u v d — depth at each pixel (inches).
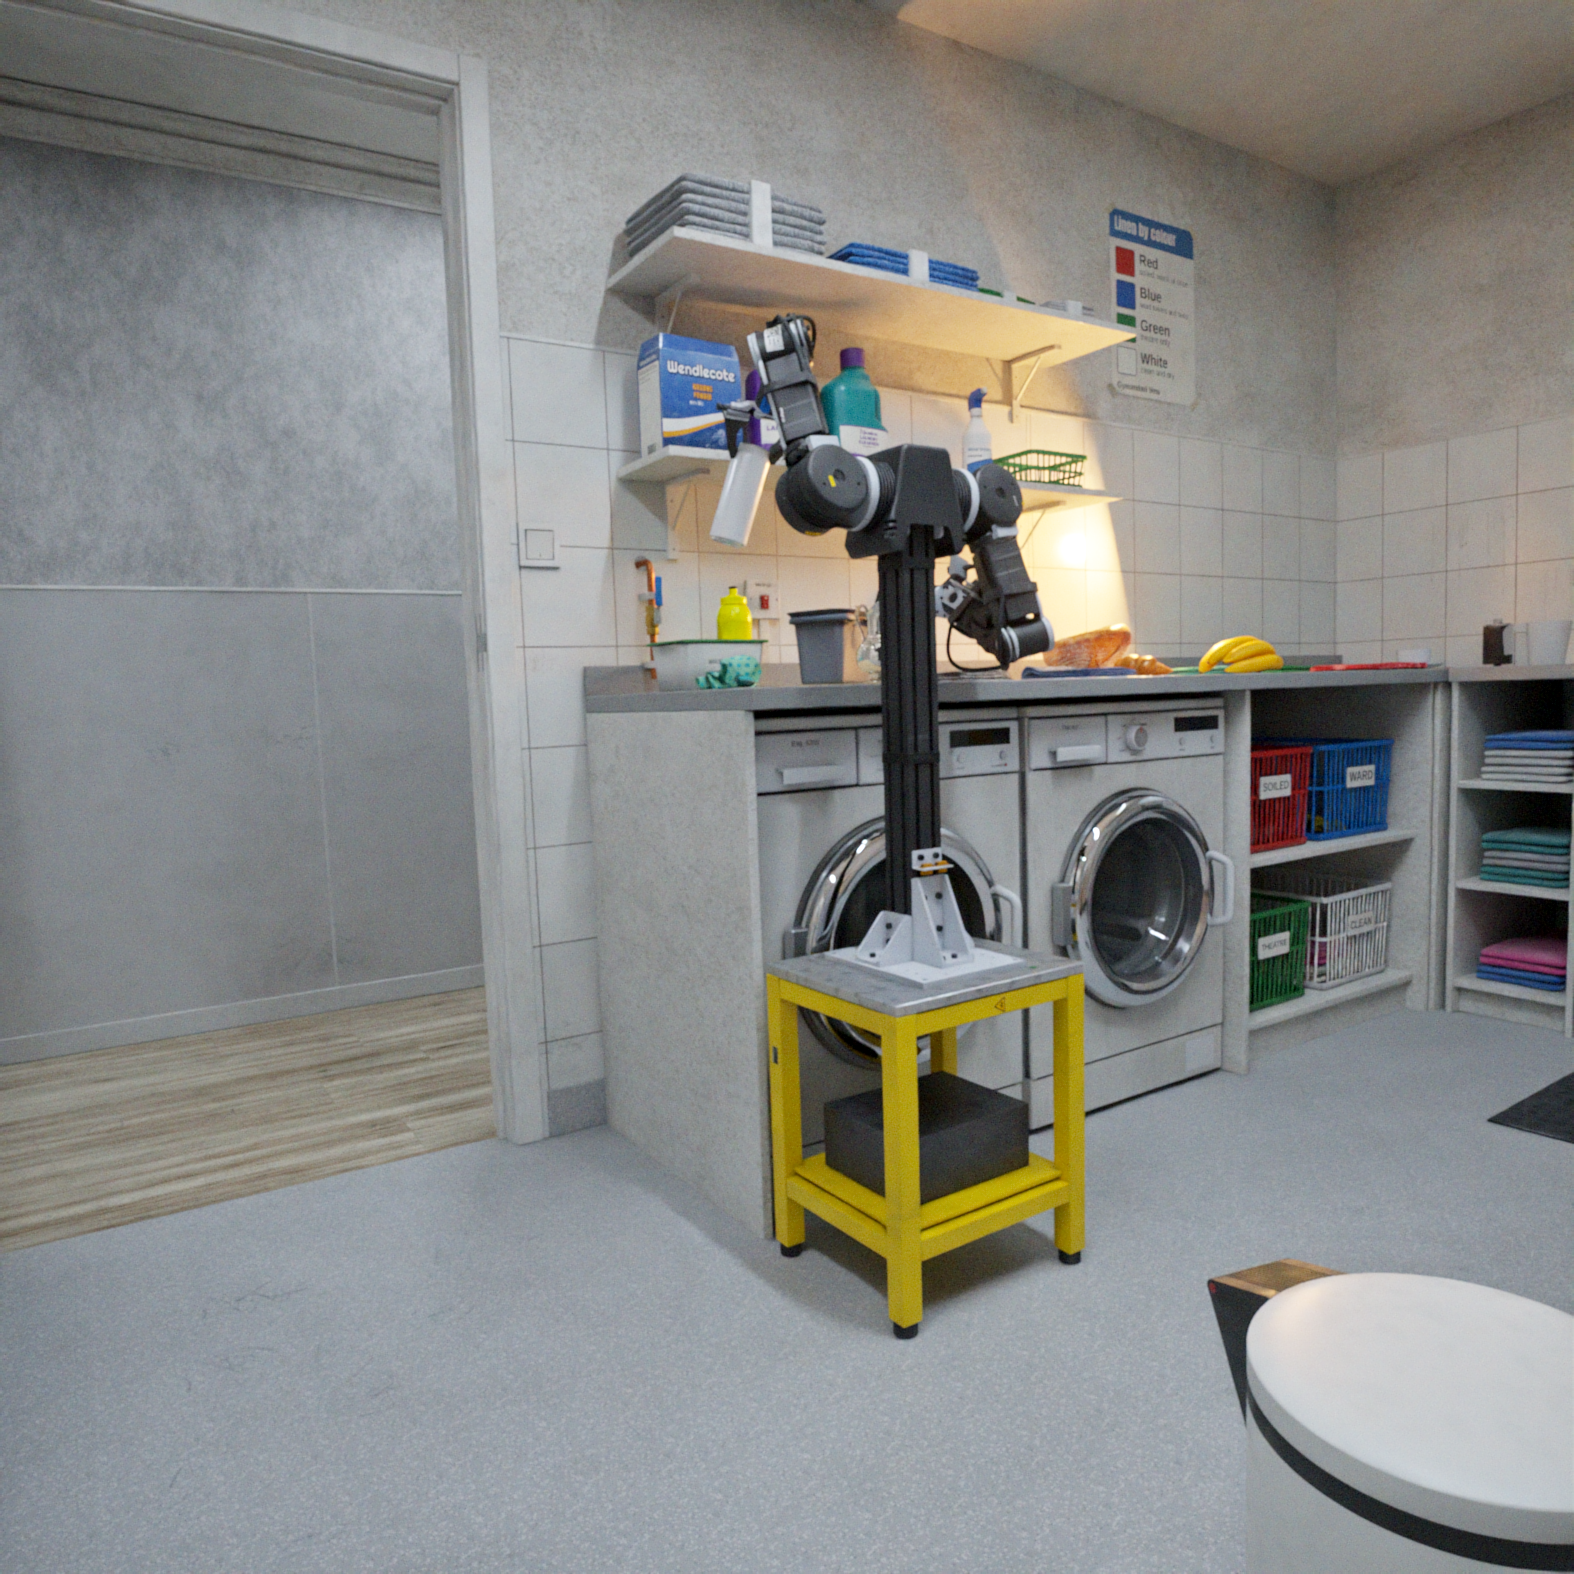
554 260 85.80
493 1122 93.19
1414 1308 30.44
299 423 124.28
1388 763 112.67
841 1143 66.76
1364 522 140.37
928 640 65.13
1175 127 123.00
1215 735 94.87
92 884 115.91
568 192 86.06
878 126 101.38
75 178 111.30
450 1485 49.28
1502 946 112.85
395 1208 77.49
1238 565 132.81
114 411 114.56
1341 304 140.57
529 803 87.15
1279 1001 105.19
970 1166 64.47
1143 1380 55.11
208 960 122.34
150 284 115.56
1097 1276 65.22
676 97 90.45
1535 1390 26.52
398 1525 46.85
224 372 119.88
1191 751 93.26
